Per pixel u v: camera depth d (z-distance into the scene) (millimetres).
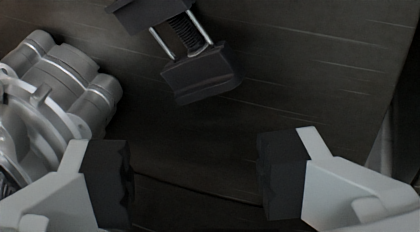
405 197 66
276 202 87
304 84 221
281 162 85
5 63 226
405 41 190
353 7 190
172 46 236
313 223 85
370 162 394
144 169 315
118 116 287
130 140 299
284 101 232
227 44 206
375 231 50
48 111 221
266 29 211
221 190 298
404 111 463
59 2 248
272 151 90
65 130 225
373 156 396
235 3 209
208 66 207
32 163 203
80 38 258
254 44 218
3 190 187
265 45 216
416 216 52
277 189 86
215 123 259
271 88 230
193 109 258
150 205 293
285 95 229
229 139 263
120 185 82
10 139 180
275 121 242
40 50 247
